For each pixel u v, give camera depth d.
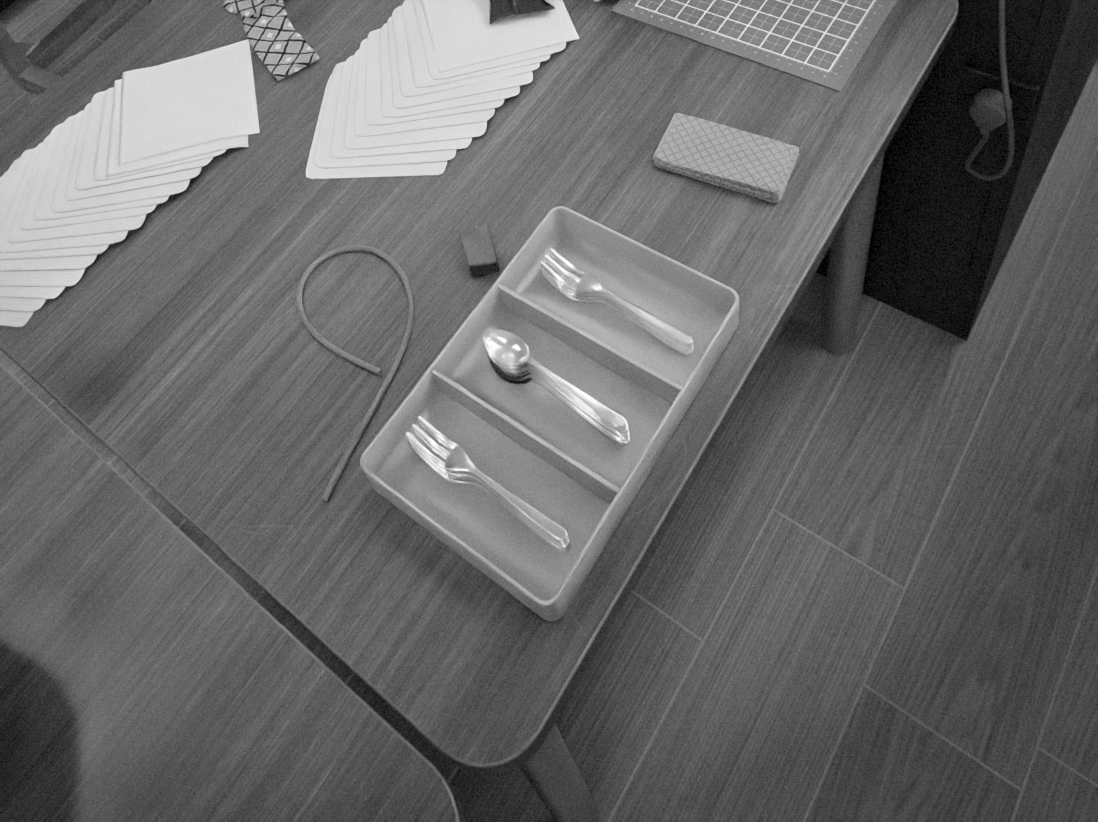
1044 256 1.667
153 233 1.114
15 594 0.864
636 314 0.900
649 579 1.449
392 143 1.130
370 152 1.128
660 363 0.888
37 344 1.042
